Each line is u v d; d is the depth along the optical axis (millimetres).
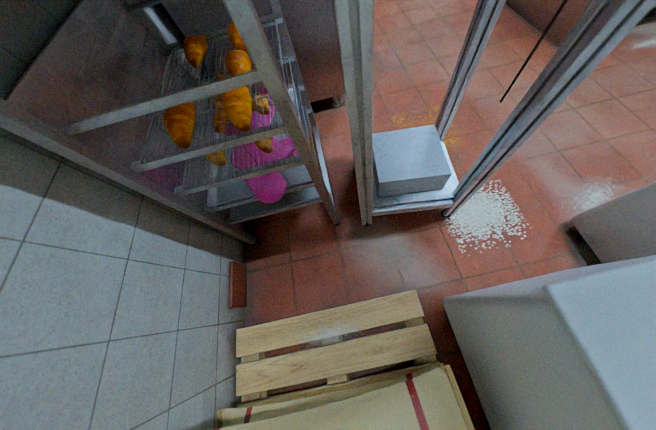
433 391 398
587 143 883
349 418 385
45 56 339
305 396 604
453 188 721
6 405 256
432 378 413
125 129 447
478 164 543
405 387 410
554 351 255
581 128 916
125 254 436
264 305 790
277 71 291
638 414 184
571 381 241
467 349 522
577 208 780
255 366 652
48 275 320
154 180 488
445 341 668
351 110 335
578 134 906
